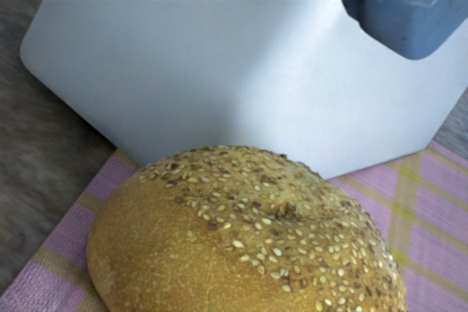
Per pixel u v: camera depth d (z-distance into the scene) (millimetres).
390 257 285
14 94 343
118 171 327
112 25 331
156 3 323
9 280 271
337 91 340
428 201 415
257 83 312
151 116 328
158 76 325
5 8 387
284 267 258
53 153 327
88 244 273
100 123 337
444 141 484
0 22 377
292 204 273
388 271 279
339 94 343
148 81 327
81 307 269
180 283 254
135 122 331
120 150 338
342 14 308
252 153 286
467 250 397
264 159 285
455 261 386
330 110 345
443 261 381
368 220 290
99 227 271
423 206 409
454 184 440
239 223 261
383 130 393
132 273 258
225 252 257
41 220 297
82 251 287
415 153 446
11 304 258
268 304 253
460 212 421
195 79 320
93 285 278
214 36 316
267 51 309
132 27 328
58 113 347
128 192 274
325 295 259
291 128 332
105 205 277
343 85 341
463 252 394
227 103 316
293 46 308
